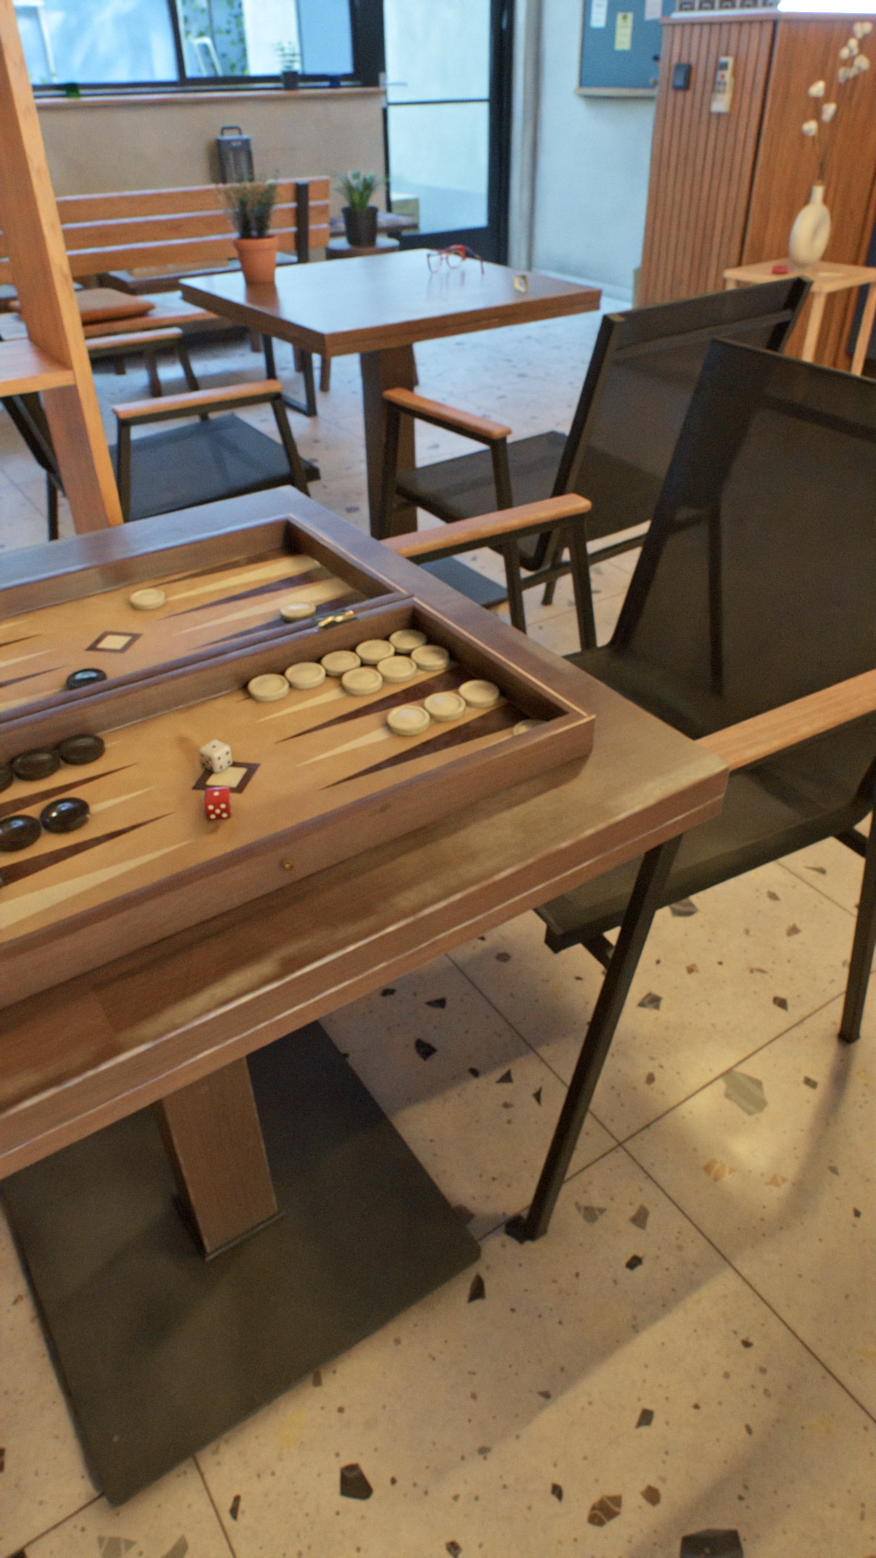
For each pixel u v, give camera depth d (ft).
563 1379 3.417
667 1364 3.451
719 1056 4.512
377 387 7.299
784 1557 2.999
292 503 3.564
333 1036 4.636
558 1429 3.292
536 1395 3.377
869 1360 3.451
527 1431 3.288
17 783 2.160
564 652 7.582
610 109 17.133
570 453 5.054
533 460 6.822
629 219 17.620
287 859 1.867
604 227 18.172
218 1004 1.677
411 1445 3.260
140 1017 1.656
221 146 15.111
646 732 2.330
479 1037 4.619
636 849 2.175
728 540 4.203
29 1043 1.615
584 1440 3.264
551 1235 3.837
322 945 1.785
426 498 6.241
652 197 12.826
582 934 3.162
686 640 4.441
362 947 1.799
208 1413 3.287
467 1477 3.183
